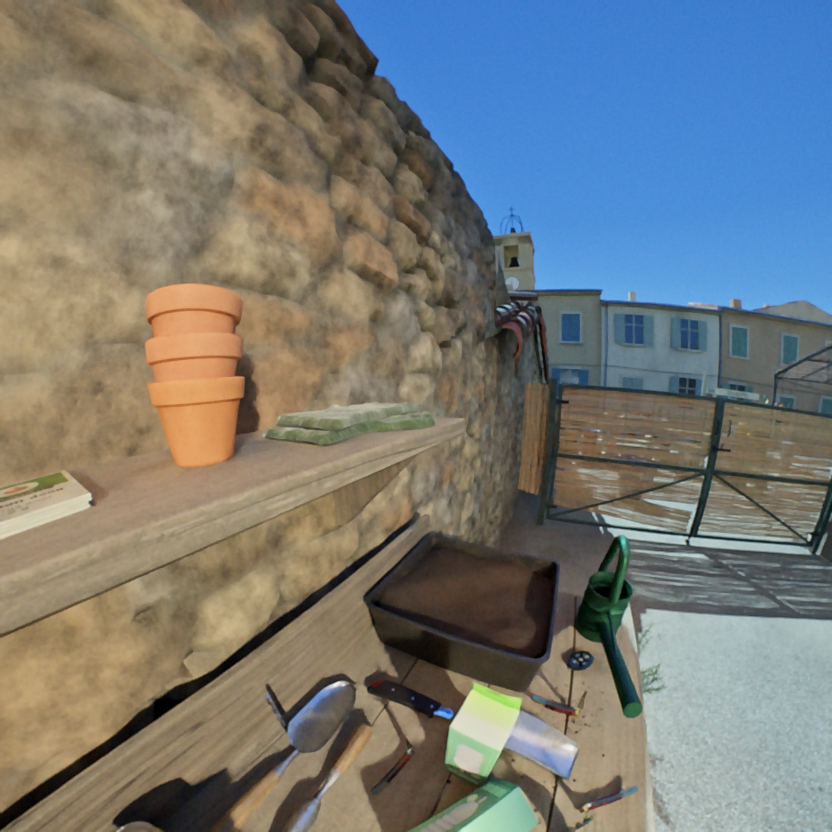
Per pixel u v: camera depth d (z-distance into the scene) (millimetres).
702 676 832
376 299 565
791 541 1473
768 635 862
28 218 81
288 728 296
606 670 399
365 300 534
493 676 400
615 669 298
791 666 630
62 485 102
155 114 126
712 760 461
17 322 96
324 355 464
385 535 693
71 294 129
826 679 475
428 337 799
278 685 326
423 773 258
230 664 305
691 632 1126
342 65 301
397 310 637
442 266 840
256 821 159
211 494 136
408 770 262
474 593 573
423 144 623
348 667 449
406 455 309
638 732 261
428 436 355
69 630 132
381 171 505
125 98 99
